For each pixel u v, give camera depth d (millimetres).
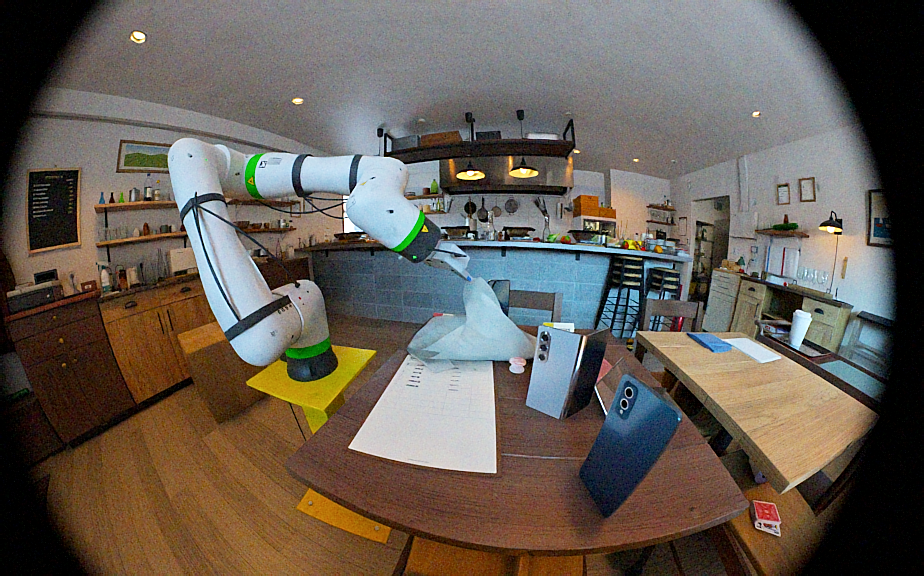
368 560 428
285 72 1007
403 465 246
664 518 105
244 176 378
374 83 1434
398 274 2688
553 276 2204
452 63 1234
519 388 411
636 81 948
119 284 639
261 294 331
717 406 222
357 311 2992
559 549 122
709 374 312
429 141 2397
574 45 833
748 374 245
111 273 570
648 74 811
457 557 254
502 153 2530
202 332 1010
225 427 864
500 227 4237
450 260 456
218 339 954
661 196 2875
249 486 585
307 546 424
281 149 2067
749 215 1088
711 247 2720
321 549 429
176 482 401
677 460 168
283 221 2317
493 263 2352
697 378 316
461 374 463
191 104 813
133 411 571
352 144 2698
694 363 373
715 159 1401
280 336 349
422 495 205
